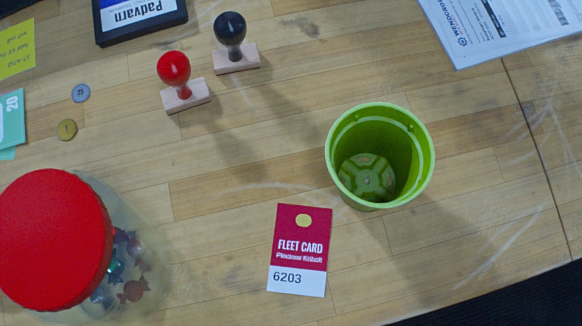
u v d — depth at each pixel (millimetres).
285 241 480
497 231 484
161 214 488
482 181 501
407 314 460
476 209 492
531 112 526
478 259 476
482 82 537
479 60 537
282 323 457
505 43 545
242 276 470
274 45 548
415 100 528
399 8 565
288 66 540
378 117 448
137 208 490
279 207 490
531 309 1365
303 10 563
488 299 1377
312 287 466
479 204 493
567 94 534
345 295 465
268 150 510
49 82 535
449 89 533
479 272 472
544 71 543
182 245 479
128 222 485
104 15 543
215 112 522
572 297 1373
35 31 557
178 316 458
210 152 509
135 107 524
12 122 515
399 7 566
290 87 532
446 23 551
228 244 480
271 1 567
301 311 461
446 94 531
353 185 495
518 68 543
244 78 535
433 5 559
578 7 567
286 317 459
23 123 514
